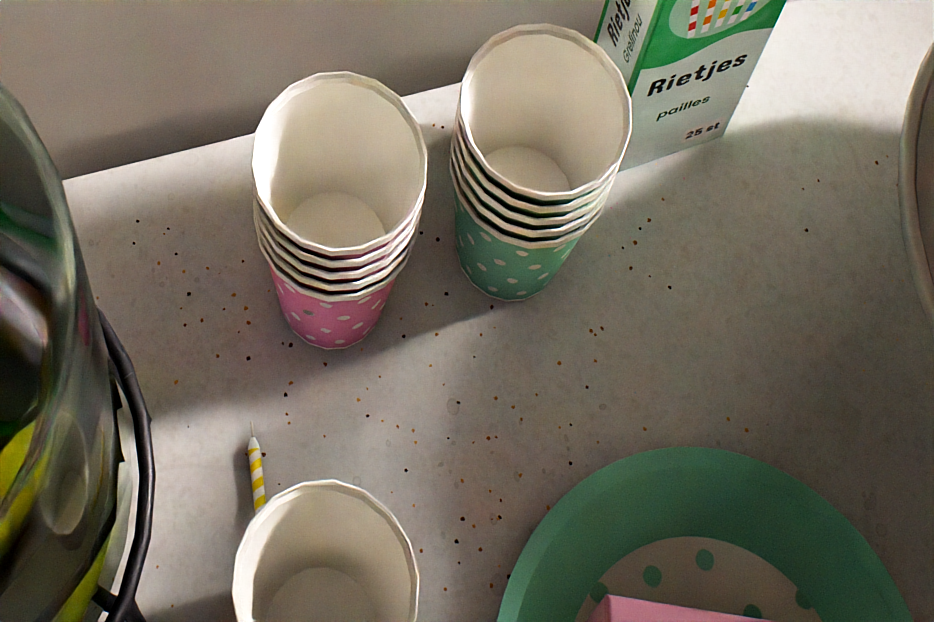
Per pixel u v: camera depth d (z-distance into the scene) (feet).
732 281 2.241
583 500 2.034
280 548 1.921
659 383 2.163
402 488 2.091
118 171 2.347
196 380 2.174
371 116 2.001
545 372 2.174
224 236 2.289
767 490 2.038
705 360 2.179
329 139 2.060
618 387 2.161
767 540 2.029
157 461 2.114
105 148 2.405
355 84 1.968
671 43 2.035
